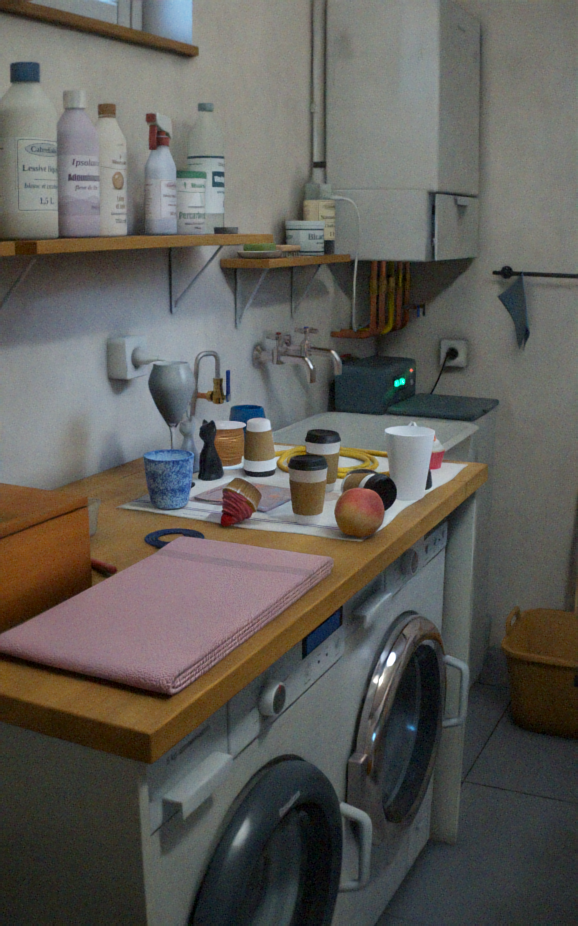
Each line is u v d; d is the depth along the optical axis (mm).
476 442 2905
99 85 1917
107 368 2047
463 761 2707
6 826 1124
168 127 1936
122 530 1666
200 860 1237
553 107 3027
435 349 3348
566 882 2159
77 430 1977
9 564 1244
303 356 2577
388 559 1601
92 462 2032
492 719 2943
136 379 2146
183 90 2190
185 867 1203
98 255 1980
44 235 1608
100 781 1044
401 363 3071
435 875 2205
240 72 2409
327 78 2835
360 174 2851
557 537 3293
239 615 1242
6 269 1741
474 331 3280
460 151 2934
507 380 3265
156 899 1144
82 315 1954
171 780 1146
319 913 1544
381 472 2003
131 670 1089
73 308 1926
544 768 2658
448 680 2245
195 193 2040
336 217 2908
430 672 2068
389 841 1876
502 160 3129
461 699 2107
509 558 3378
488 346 3270
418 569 1993
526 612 3088
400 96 2756
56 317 1882
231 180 2426
